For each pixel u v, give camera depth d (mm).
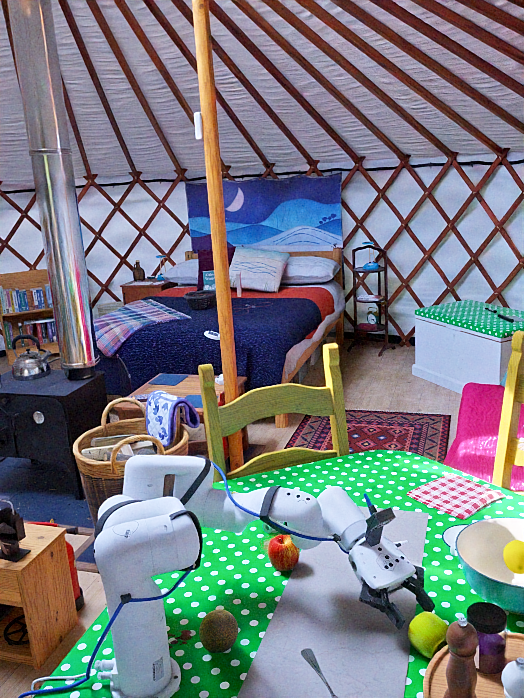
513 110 4083
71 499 3450
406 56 3836
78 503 3404
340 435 2066
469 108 4264
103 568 1081
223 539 1636
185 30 4130
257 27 3965
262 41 4104
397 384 4861
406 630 1282
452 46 3471
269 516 1344
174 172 6188
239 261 5433
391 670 1186
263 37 4060
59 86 3172
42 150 3176
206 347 4217
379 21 3549
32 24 3039
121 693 1163
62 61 4432
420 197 5402
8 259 6142
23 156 5582
